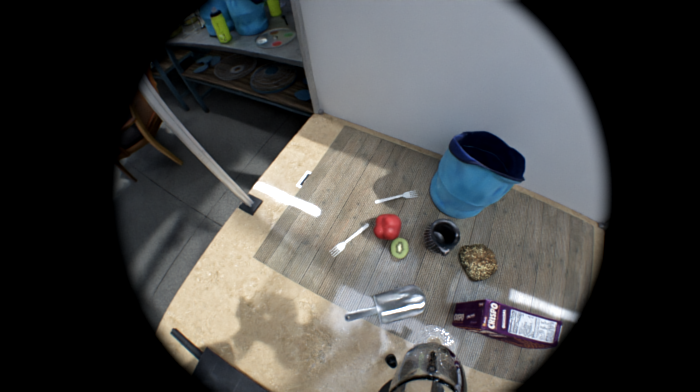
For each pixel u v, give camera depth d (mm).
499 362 503
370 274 618
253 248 653
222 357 508
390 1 469
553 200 733
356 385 491
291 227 682
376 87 704
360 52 622
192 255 1334
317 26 603
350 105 823
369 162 801
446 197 630
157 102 330
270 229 682
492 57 474
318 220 694
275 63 1462
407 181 763
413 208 715
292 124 1873
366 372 506
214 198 1533
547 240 661
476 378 491
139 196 1536
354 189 747
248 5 980
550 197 729
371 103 770
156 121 1426
